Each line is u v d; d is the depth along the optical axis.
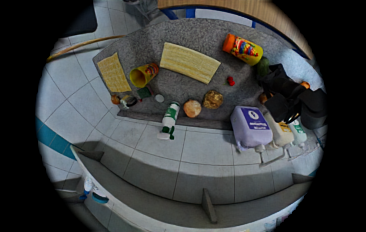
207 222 0.090
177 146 0.422
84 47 0.173
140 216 0.086
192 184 0.281
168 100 0.462
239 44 0.141
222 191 0.239
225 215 0.110
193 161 0.359
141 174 0.310
